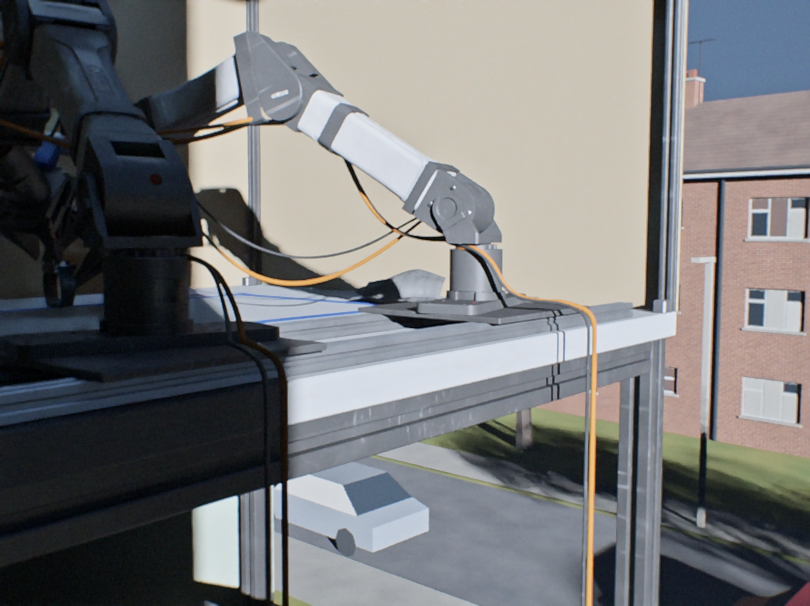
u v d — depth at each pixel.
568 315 1.008
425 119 1.498
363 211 1.604
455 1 1.442
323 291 1.618
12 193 1.102
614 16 1.263
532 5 1.349
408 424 0.788
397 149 1.007
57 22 0.793
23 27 0.775
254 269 1.781
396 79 1.534
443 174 0.973
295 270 1.731
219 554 1.842
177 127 1.150
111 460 0.535
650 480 1.217
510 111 1.387
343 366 0.713
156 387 0.576
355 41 1.591
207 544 1.817
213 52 1.693
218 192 1.722
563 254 1.341
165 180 0.651
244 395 0.616
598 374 1.074
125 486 0.568
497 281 0.979
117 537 1.656
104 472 0.543
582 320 1.035
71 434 0.513
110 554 1.647
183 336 0.640
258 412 0.627
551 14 1.329
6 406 0.498
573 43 1.308
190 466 0.595
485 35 1.408
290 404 0.652
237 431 0.613
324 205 1.668
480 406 0.872
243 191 1.771
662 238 1.217
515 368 0.900
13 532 0.502
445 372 0.804
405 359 0.763
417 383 0.772
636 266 1.265
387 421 0.774
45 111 0.999
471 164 1.442
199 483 0.603
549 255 1.357
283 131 1.729
